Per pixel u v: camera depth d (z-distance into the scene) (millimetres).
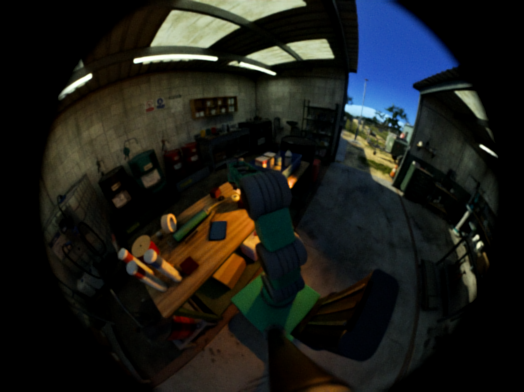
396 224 1778
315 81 2757
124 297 688
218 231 712
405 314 589
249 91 3641
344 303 217
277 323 368
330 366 431
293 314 397
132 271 256
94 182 1015
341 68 2159
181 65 1505
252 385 314
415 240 1410
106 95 657
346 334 116
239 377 383
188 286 448
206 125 2975
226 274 997
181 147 2409
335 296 312
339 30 626
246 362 538
